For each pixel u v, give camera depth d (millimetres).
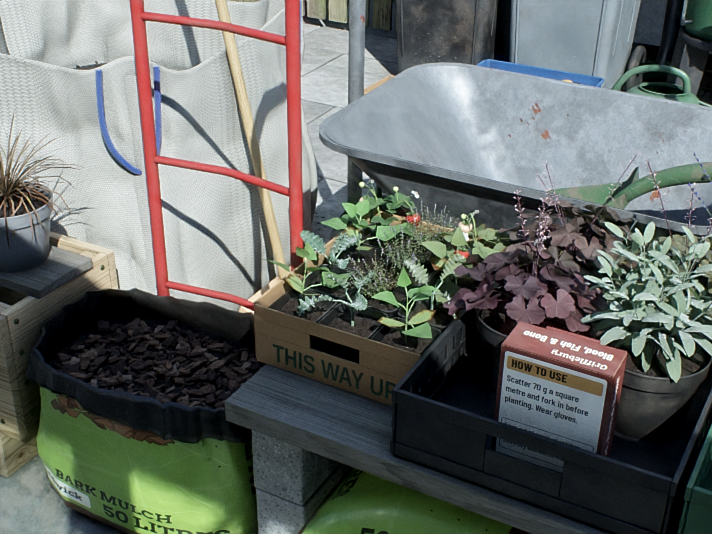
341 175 3411
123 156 2199
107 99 2140
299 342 1647
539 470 1378
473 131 2488
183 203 2315
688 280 1516
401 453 1487
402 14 4072
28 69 2205
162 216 2057
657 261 1551
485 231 1823
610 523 1355
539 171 2443
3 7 2679
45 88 2202
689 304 1408
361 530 1627
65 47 2912
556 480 1371
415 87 2455
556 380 1334
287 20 1694
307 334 1631
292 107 1764
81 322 2057
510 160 2473
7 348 1925
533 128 2446
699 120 2281
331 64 4441
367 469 1524
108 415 1771
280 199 2647
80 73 2114
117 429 1799
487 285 1559
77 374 1911
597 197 2284
